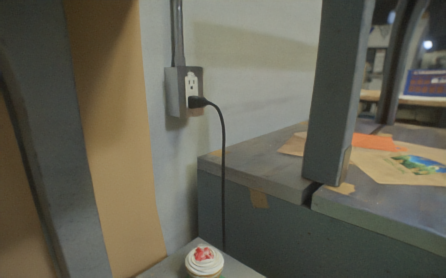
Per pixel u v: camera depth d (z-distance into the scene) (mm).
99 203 426
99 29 361
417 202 390
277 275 521
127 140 440
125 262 473
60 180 304
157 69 503
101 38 366
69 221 323
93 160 401
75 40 340
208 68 611
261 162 564
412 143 735
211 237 640
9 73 258
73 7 328
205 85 616
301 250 465
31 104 262
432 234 319
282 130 884
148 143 474
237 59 688
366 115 2767
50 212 303
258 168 528
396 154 601
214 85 641
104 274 382
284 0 802
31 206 344
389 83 951
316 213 425
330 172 442
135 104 436
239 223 558
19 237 342
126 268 474
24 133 289
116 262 459
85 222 341
